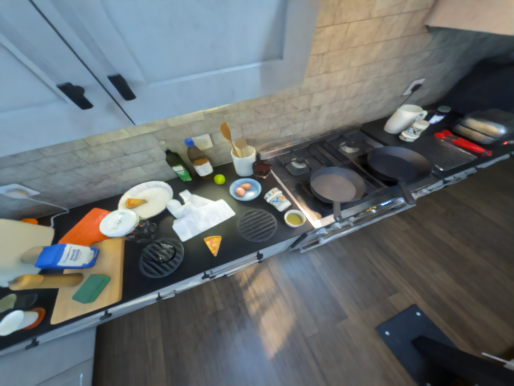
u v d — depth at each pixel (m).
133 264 0.628
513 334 1.068
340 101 0.844
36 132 0.265
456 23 0.577
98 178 0.724
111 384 1.048
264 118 0.765
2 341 0.512
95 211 0.789
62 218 0.779
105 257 0.632
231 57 0.276
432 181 0.790
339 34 0.570
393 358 1.038
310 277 1.340
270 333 1.147
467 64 0.950
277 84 0.339
